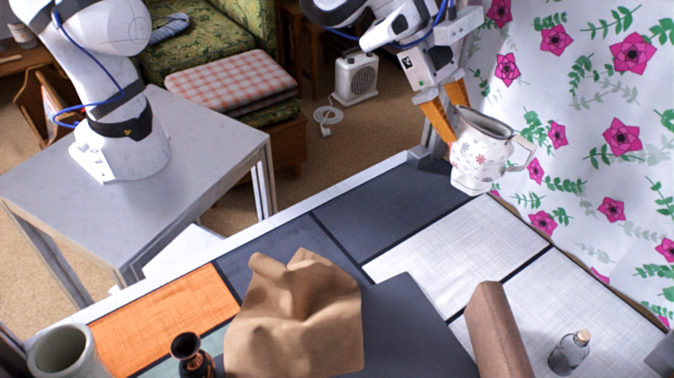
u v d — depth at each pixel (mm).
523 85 812
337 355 713
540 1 725
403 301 806
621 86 685
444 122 738
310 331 702
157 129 1015
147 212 943
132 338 748
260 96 1635
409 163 1043
